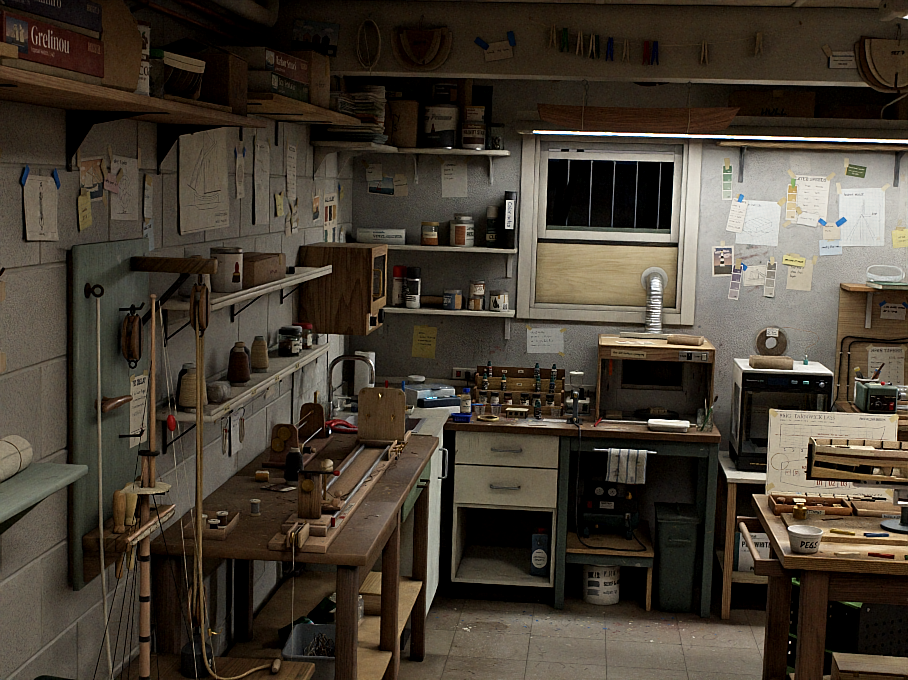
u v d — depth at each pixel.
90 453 3.071
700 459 6.349
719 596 6.241
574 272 6.467
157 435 3.663
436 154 6.428
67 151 2.948
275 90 3.750
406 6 4.470
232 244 4.351
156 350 3.626
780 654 4.636
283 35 4.522
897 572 3.872
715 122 4.497
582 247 6.450
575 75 4.440
